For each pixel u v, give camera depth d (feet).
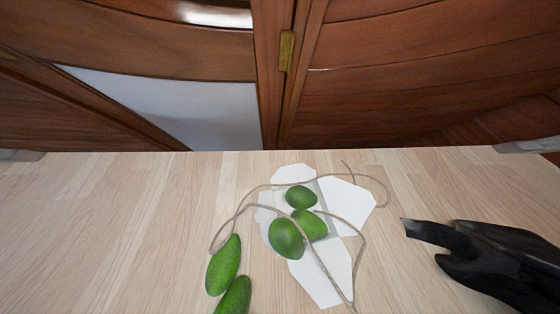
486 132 1.973
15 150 1.347
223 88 1.408
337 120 1.914
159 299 1.011
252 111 1.749
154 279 1.048
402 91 1.495
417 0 0.913
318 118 1.857
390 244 1.139
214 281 0.859
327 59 1.124
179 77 1.274
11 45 1.220
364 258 1.096
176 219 1.189
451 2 0.955
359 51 1.093
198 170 1.369
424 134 2.413
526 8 1.067
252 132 2.254
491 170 1.405
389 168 1.398
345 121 1.944
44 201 1.272
